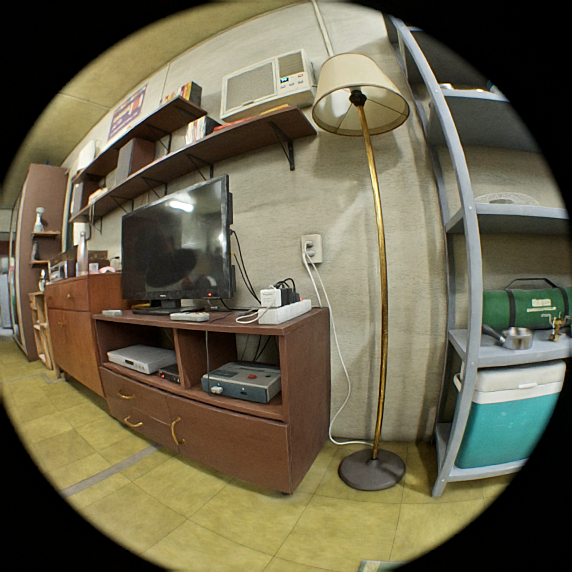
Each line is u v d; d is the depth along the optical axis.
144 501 0.600
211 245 0.910
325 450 0.965
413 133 0.825
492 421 0.504
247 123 0.874
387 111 0.773
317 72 0.956
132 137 1.290
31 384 1.335
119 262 1.606
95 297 1.101
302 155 1.038
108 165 1.567
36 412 0.973
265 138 1.013
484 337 0.661
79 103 1.482
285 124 0.900
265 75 0.944
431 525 0.431
